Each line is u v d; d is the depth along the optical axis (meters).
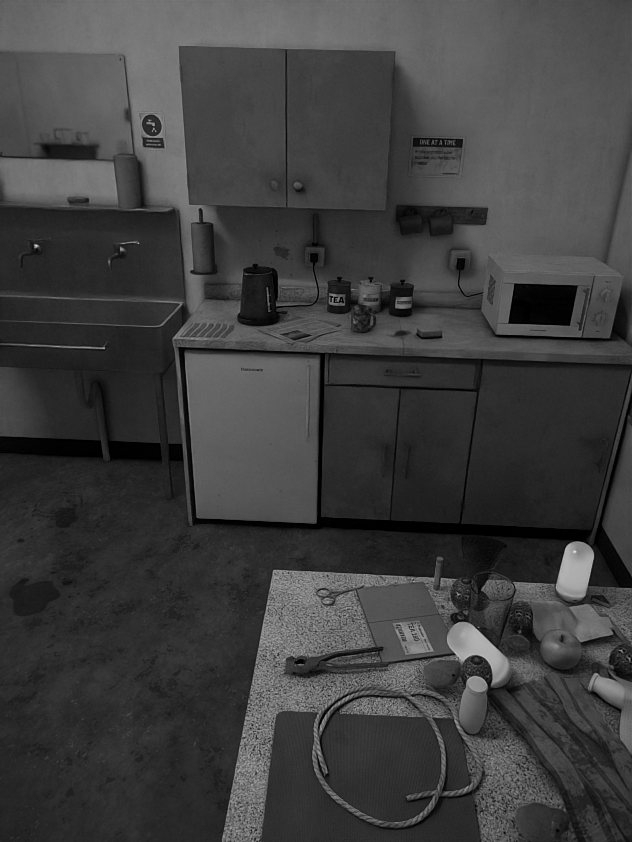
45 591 2.534
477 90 2.668
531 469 2.738
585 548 1.403
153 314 3.101
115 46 2.664
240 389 2.644
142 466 3.429
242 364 2.597
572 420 2.632
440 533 2.945
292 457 2.770
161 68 2.690
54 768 1.864
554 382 2.565
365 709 1.179
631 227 2.684
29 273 3.080
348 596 1.452
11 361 2.856
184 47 2.390
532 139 2.736
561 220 2.870
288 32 2.612
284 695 1.203
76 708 2.049
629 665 1.239
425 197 2.856
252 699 1.193
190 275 3.058
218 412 2.695
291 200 2.603
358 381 2.604
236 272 3.041
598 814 1.002
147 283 3.073
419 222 2.816
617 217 2.832
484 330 2.735
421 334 2.603
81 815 1.744
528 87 2.654
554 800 1.033
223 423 2.716
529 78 2.640
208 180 2.585
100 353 2.813
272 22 2.600
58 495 3.157
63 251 3.027
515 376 2.562
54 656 2.239
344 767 1.069
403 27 2.585
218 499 2.881
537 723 1.161
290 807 1.006
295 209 2.905
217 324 2.717
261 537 2.885
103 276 3.069
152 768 1.870
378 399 2.634
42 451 3.511
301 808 1.005
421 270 2.995
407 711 1.177
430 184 2.832
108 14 2.617
